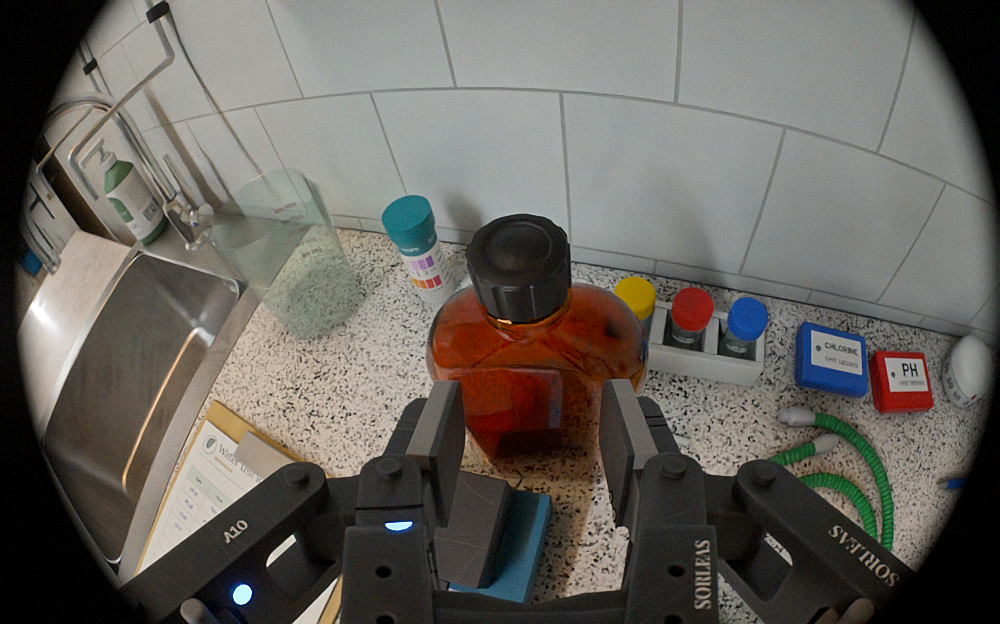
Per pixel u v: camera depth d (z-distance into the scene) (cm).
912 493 21.4
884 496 21.7
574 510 27.7
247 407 35.5
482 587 19.3
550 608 5.1
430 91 30.3
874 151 20.9
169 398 60.1
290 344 39.2
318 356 38.0
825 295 32.7
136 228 52.1
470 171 35.8
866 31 15.3
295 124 36.7
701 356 30.1
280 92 33.8
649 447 8.7
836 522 5.4
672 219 33.0
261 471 30.2
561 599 5.3
